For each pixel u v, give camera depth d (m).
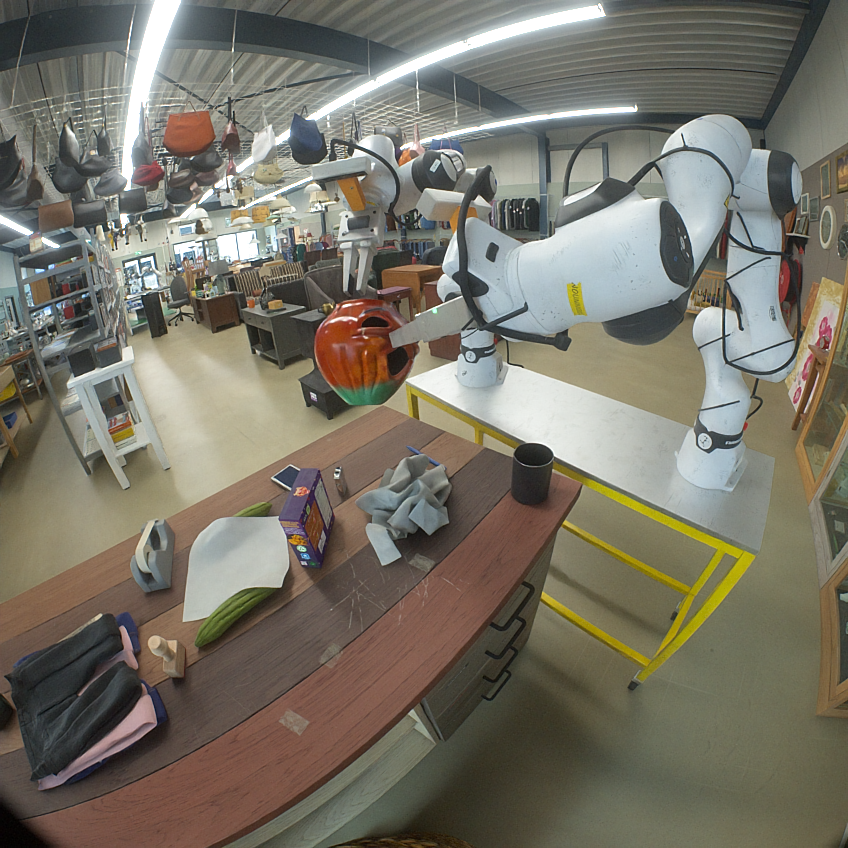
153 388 3.288
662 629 0.946
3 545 0.871
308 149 2.754
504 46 3.611
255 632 0.386
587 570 1.291
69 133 1.146
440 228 9.859
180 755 0.167
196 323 6.360
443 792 0.508
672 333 4.205
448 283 1.078
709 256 0.343
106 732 0.132
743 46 2.240
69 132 1.145
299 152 2.814
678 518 0.581
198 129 1.939
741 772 0.304
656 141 5.864
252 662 0.337
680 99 4.555
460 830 0.380
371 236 0.545
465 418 1.058
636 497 0.655
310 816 0.359
